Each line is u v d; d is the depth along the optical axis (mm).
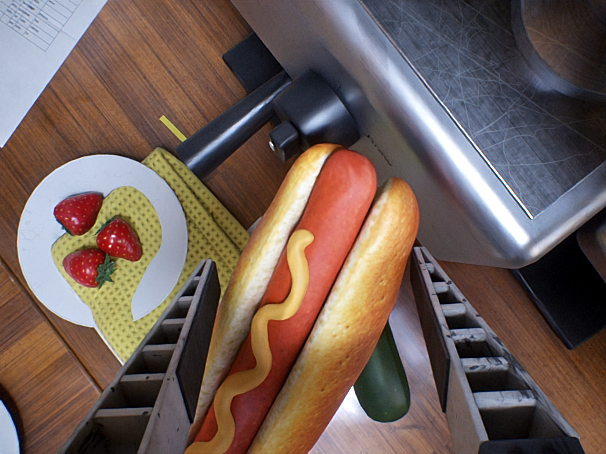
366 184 157
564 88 168
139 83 474
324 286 167
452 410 136
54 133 473
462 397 124
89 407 467
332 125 214
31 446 466
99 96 474
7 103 473
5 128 472
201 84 474
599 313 454
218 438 179
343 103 216
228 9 476
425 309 162
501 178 171
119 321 435
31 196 448
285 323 170
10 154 472
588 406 468
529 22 163
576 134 171
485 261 196
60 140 473
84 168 451
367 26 173
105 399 130
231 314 181
